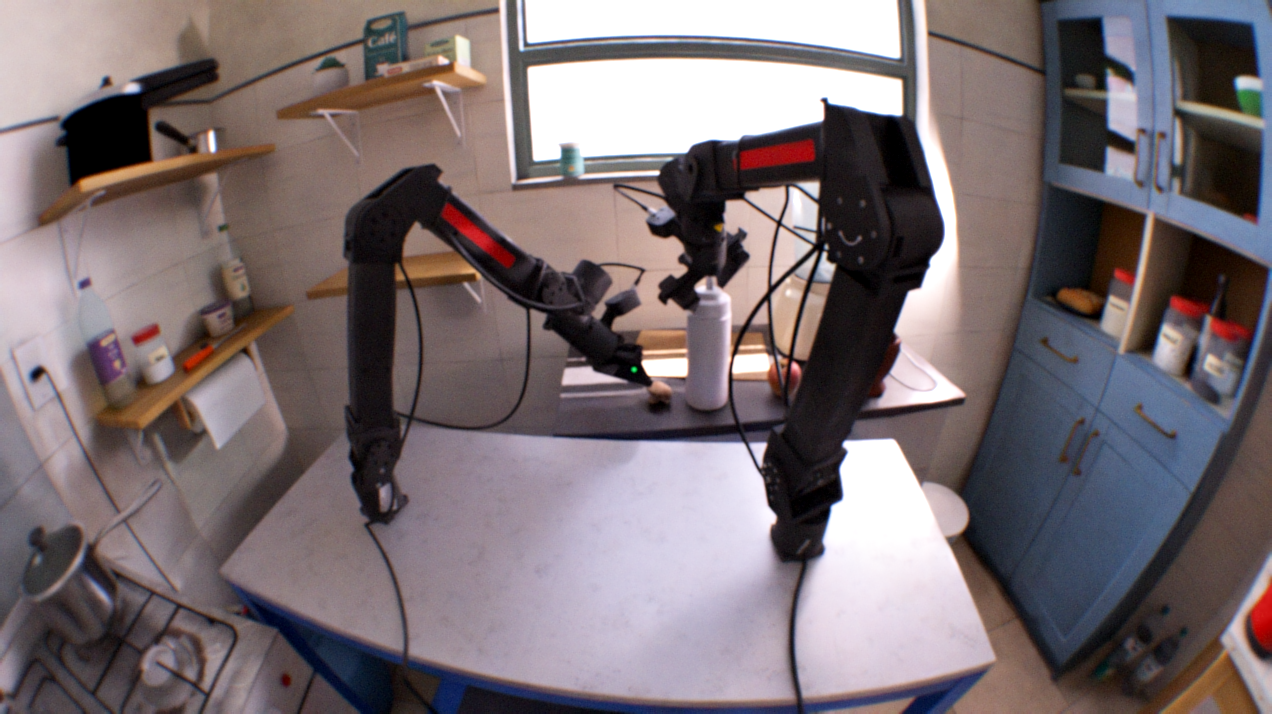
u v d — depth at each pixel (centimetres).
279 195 91.8
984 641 30.8
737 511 54.2
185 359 72.4
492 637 38.8
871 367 35.5
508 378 114.6
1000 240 102.4
